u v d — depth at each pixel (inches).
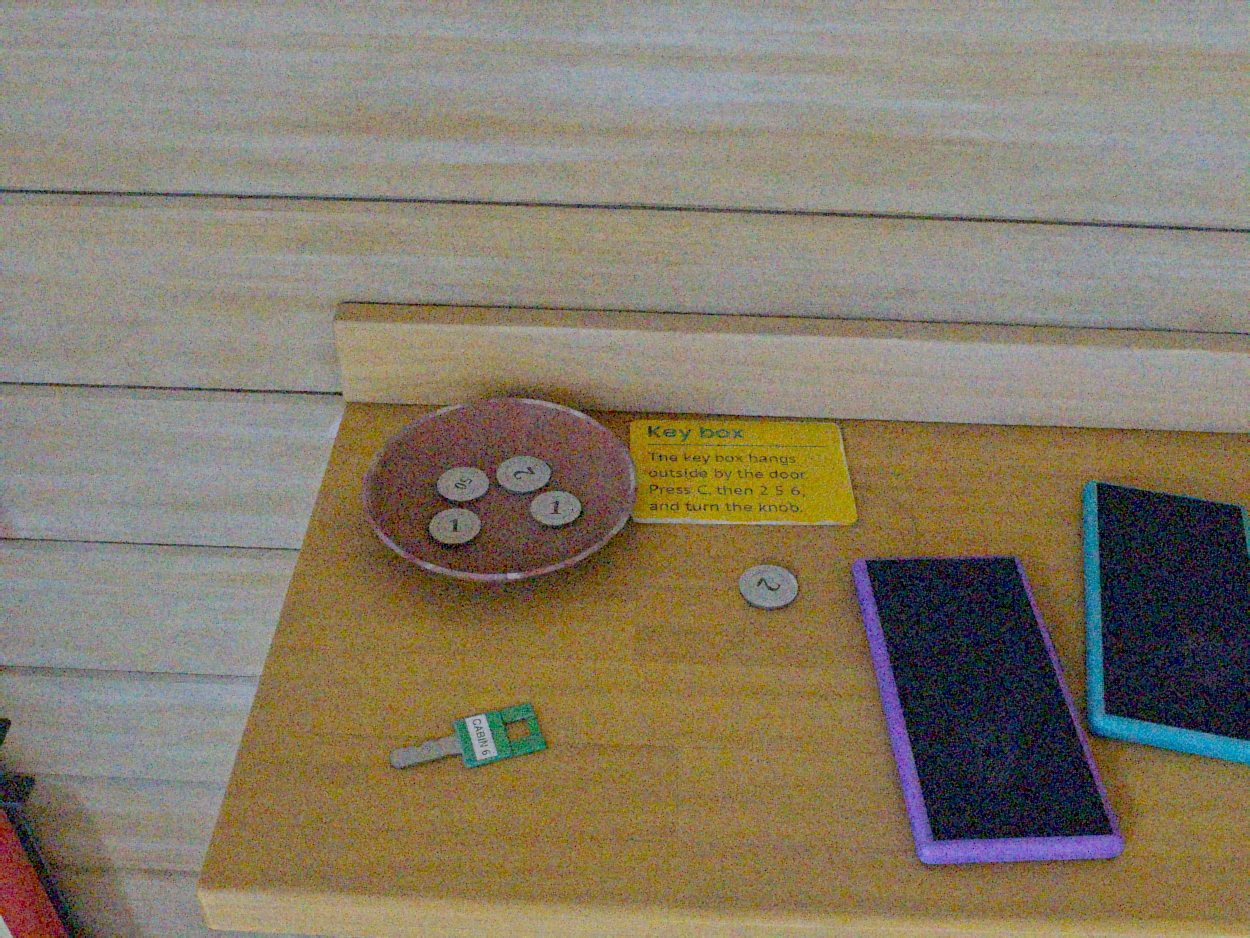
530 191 24.03
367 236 24.75
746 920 18.01
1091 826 18.61
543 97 22.82
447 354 25.53
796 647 21.69
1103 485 24.25
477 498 23.93
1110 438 26.02
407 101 22.94
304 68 22.59
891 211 24.07
